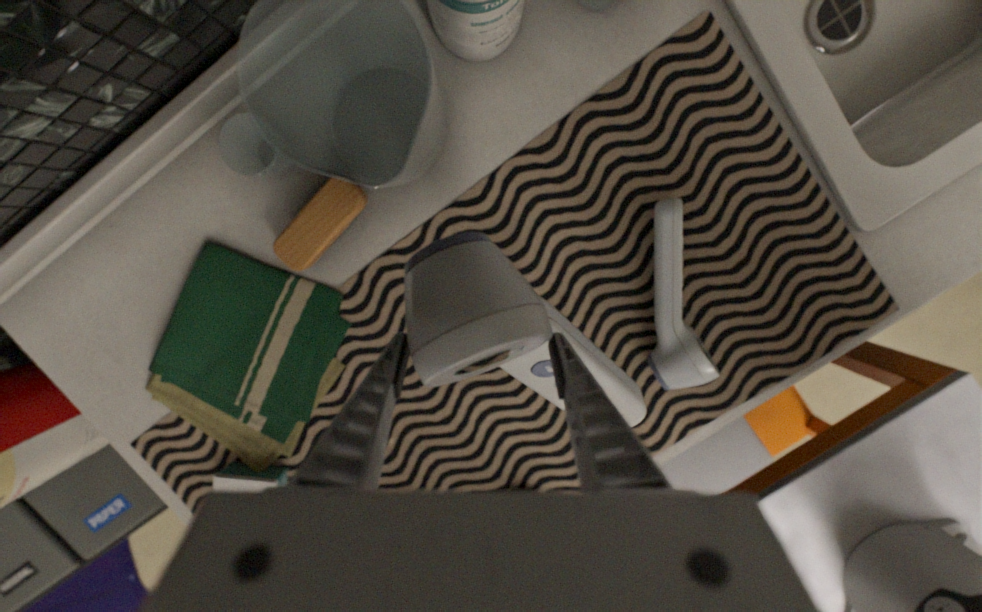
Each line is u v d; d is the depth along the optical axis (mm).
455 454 502
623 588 80
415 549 86
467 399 489
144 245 466
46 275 475
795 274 456
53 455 581
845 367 774
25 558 1044
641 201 445
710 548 86
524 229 453
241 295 461
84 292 477
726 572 80
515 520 91
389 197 451
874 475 616
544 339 183
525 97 431
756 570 82
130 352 489
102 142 398
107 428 507
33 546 1037
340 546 87
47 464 576
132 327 483
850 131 419
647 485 126
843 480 618
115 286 475
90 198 426
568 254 457
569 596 79
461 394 488
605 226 451
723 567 81
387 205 453
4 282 458
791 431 1174
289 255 430
